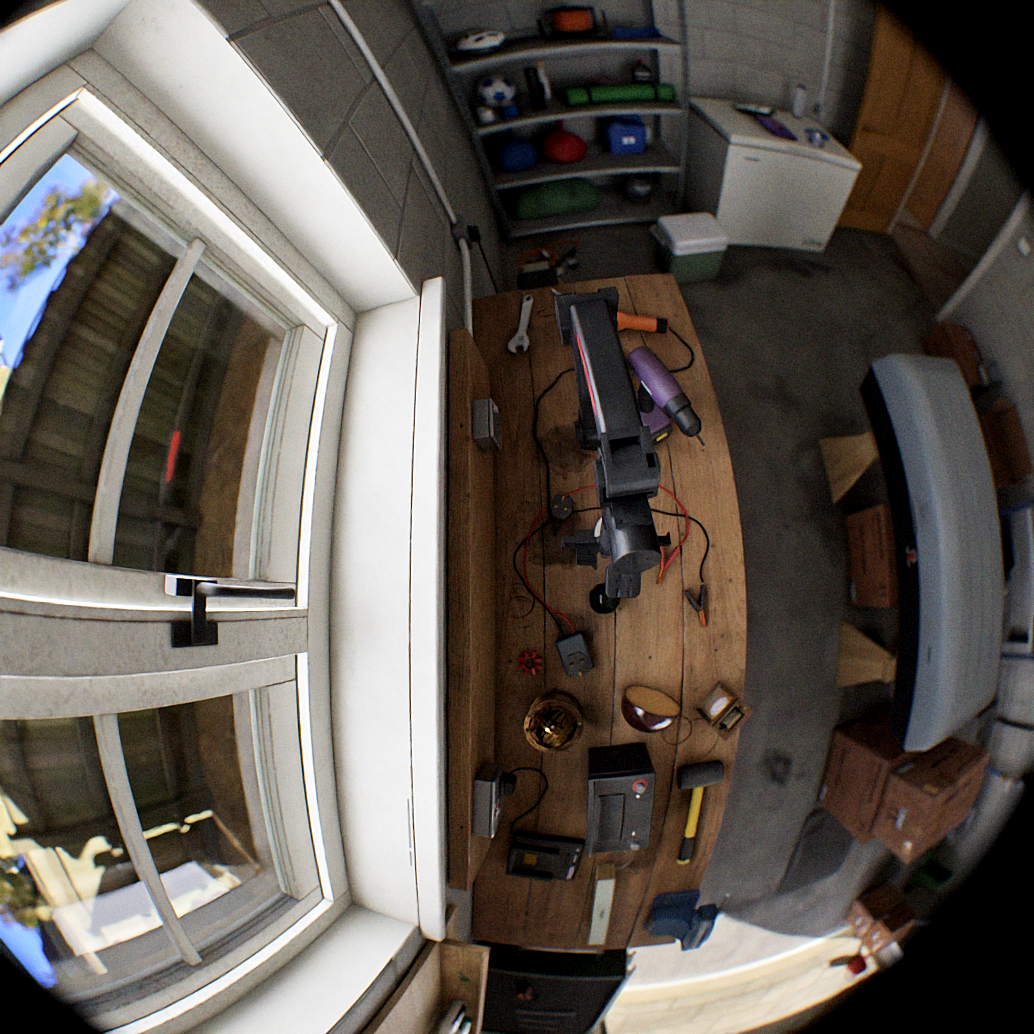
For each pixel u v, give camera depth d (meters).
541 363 0.909
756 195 1.195
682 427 0.565
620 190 1.896
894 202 0.786
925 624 0.473
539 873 0.548
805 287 1.411
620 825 0.456
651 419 0.713
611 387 0.400
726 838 0.939
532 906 0.544
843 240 1.302
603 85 1.042
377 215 0.487
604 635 0.711
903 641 0.580
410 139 0.630
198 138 0.262
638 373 0.611
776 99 0.797
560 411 0.863
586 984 0.346
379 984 0.197
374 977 0.206
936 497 0.488
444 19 0.869
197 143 0.269
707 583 0.659
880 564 0.848
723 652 0.608
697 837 0.484
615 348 0.405
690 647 0.639
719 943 0.583
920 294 0.961
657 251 1.698
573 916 0.497
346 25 0.313
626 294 0.874
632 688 0.636
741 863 0.831
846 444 1.046
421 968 0.272
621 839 0.449
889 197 0.781
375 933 0.315
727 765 0.525
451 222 0.898
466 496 0.677
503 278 1.916
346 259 0.542
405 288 0.623
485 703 0.668
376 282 0.603
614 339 0.407
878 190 0.801
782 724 1.042
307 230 0.469
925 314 0.946
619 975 0.330
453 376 0.749
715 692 0.578
